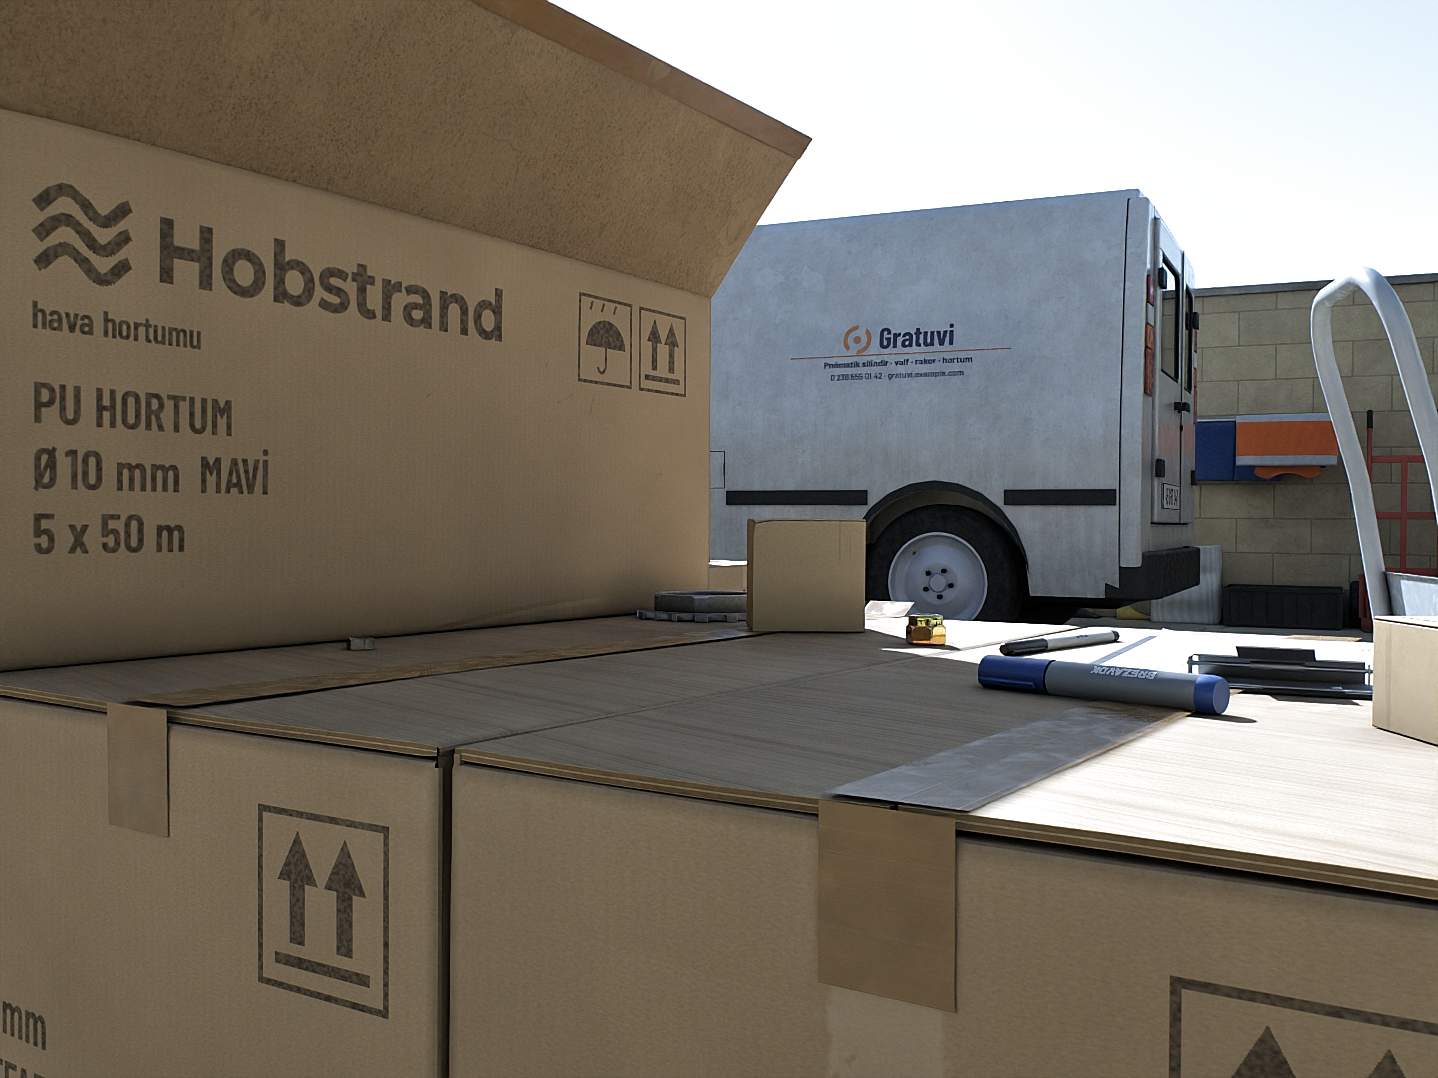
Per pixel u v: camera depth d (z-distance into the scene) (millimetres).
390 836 549
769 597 1087
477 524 1107
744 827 453
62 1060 683
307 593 959
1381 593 2005
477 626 1111
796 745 541
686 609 1210
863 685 738
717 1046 460
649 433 1313
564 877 498
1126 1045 382
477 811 524
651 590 1321
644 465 1307
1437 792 455
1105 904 385
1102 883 385
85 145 810
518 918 512
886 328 5411
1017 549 5358
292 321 943
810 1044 439
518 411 1147
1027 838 402
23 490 781
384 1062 552
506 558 1139
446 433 1073
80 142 807
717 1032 460
